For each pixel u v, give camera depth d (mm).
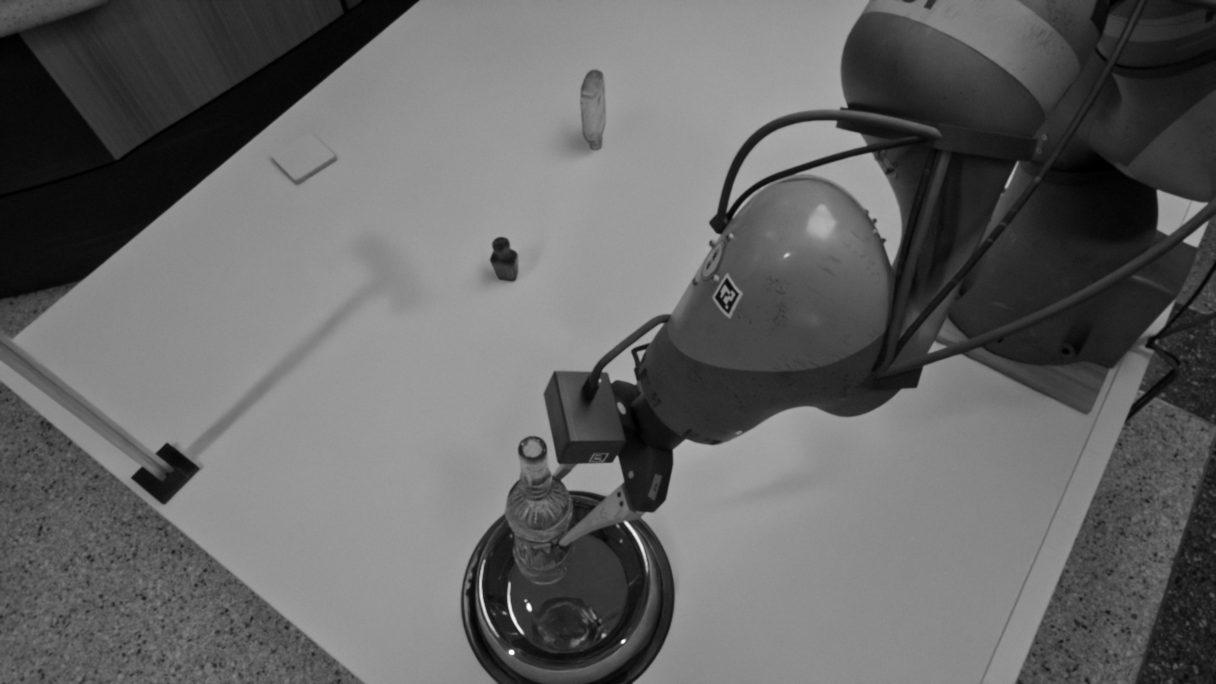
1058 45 474
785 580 961
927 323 555
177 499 1043
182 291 1211
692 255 1208
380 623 954
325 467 1057
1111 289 986
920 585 952
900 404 1071
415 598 967
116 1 1625
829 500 1008
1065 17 469
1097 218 928
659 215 1249
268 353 1150
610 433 613
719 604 950
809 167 524
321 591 976
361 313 1178
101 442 1089
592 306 1169
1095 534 1687
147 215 2043
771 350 523
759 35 1448
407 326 1164
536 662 867
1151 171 799
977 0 469
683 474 1033
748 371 540
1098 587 1633
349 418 1092
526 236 1238
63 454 1874
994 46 470
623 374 1110
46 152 1799
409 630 949
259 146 1357
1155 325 1120
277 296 1199
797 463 1035
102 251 2075
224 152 2009
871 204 1243
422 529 1010
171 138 1911
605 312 1162
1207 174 760
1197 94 696
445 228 1252
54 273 2081
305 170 1311
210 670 1619
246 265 1231
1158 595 1621
